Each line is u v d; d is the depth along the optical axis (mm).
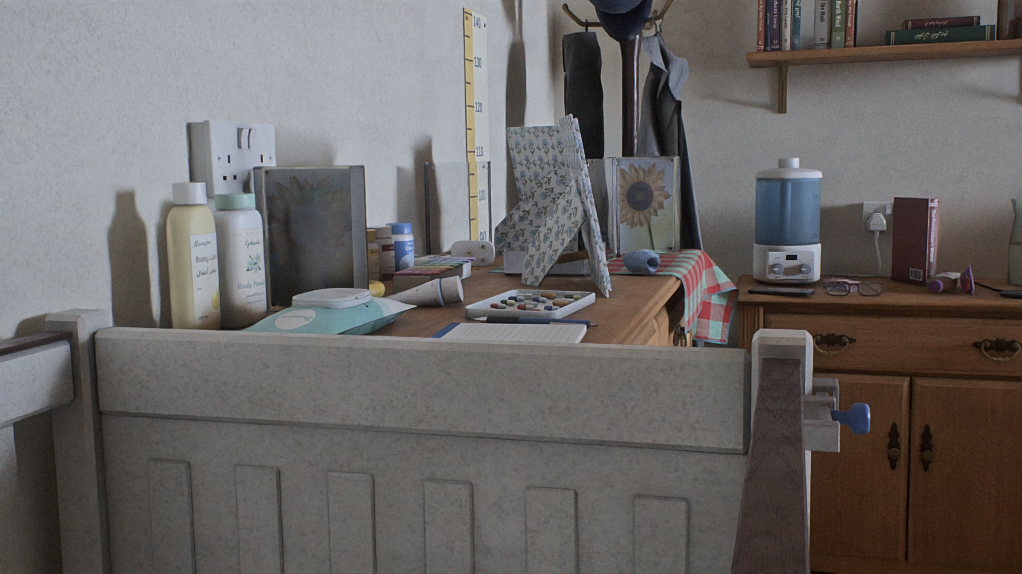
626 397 790
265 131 1283
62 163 974
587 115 2391
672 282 1490
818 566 2498
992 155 2649
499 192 2416
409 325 1125
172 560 933
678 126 2323
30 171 934
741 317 2464
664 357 779
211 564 925
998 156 2646
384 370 844
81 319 914
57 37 965
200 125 1168
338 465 877
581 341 1012
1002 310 2297
